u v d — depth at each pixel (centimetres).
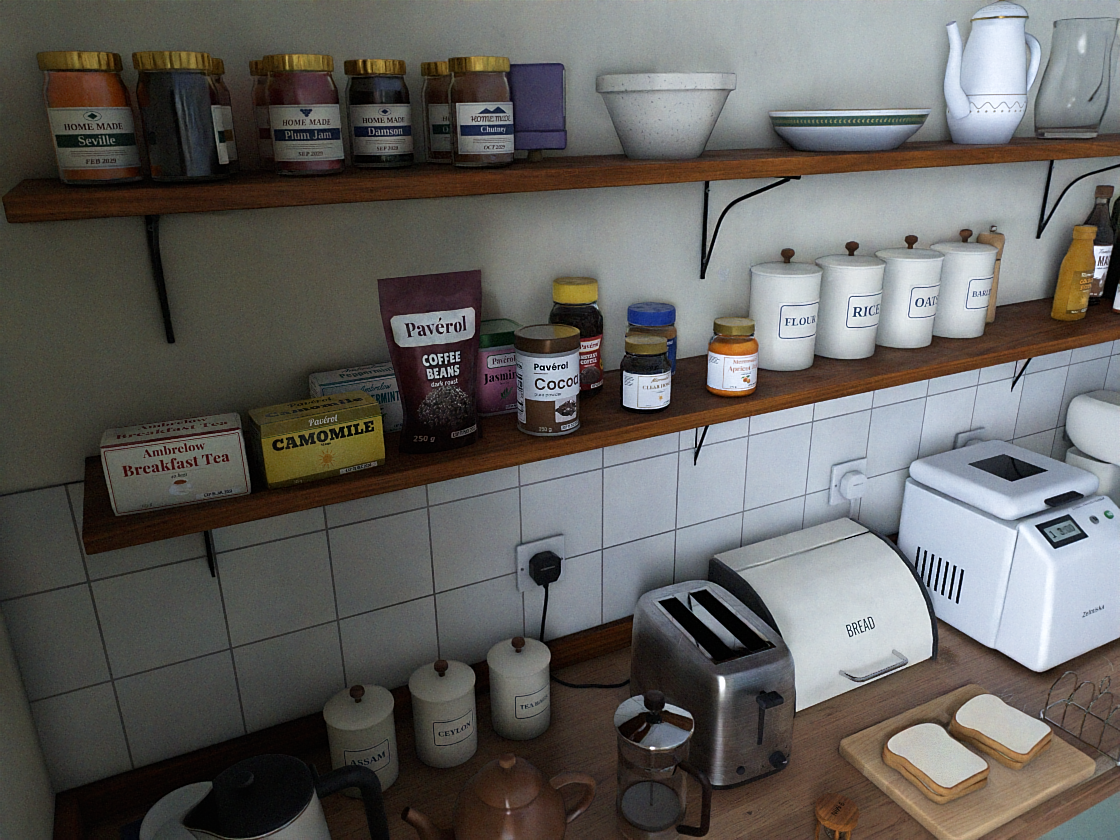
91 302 99.6
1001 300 174.7
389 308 97.7
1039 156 131.7
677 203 132.0
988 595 147.5
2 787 88.7
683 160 106.9
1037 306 173.2
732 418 119.5
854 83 140.4
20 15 88.5
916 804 115.0
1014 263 173.0
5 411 99.0
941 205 158.4
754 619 127.1
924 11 142.5
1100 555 141.3
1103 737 129.4
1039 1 153.7
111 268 99.4
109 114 78.4
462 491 129.5
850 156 114.6
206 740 122.9
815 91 137.4
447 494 128.5
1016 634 144.2
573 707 137.7
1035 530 139.9
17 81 90.1
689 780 122.4
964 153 124.2
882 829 113.6
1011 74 132.6
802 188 142.3
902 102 146.4
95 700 113.7
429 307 99.4
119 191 77.1
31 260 95.6
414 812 102.9
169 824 113.8
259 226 105.4
